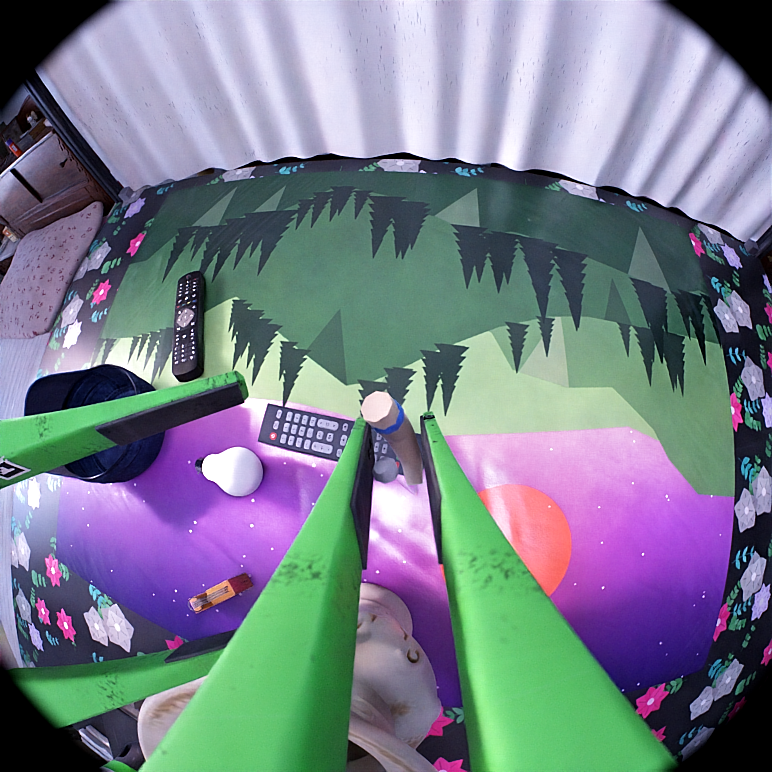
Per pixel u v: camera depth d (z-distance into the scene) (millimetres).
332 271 504
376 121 509
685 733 217
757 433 366
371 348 461
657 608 318
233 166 614
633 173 482
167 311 515
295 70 411
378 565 378
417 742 156
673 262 471
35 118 612
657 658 291
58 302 826
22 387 764
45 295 806
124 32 251
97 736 257
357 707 132
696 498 356
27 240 918
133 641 351
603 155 460
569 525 372
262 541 395
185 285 499
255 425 441
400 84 437
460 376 439
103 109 397
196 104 446
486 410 424
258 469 388
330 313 482
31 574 383
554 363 434
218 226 564
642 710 263
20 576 381
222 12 275
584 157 484
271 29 321
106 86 352
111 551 398
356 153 579
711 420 385
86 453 91
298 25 324
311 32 334
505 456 405
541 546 368
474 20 294
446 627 348
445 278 485
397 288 485
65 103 346
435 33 322
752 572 298
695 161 379
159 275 544
